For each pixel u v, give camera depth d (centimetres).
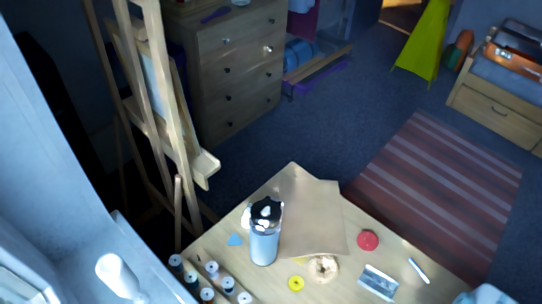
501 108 236.1
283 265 92.6
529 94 219.8
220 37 167.4
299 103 260.9
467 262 170.6
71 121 128.5
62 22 139.6
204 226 181.7
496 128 247.3
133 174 203.4
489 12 285.5
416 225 187.4
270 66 216.4
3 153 49.1
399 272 92.1
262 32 190.9
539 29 262.5
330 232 100.2
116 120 125.1
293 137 234.7
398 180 210.9
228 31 169.4
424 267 93.2
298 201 107.8
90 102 175.4
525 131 230.5
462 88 252.1
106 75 110.4
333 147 229.6
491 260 171.4
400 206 196.6
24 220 58.6
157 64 75.0
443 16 242.6
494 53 224.7
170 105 83.4
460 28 314.3
